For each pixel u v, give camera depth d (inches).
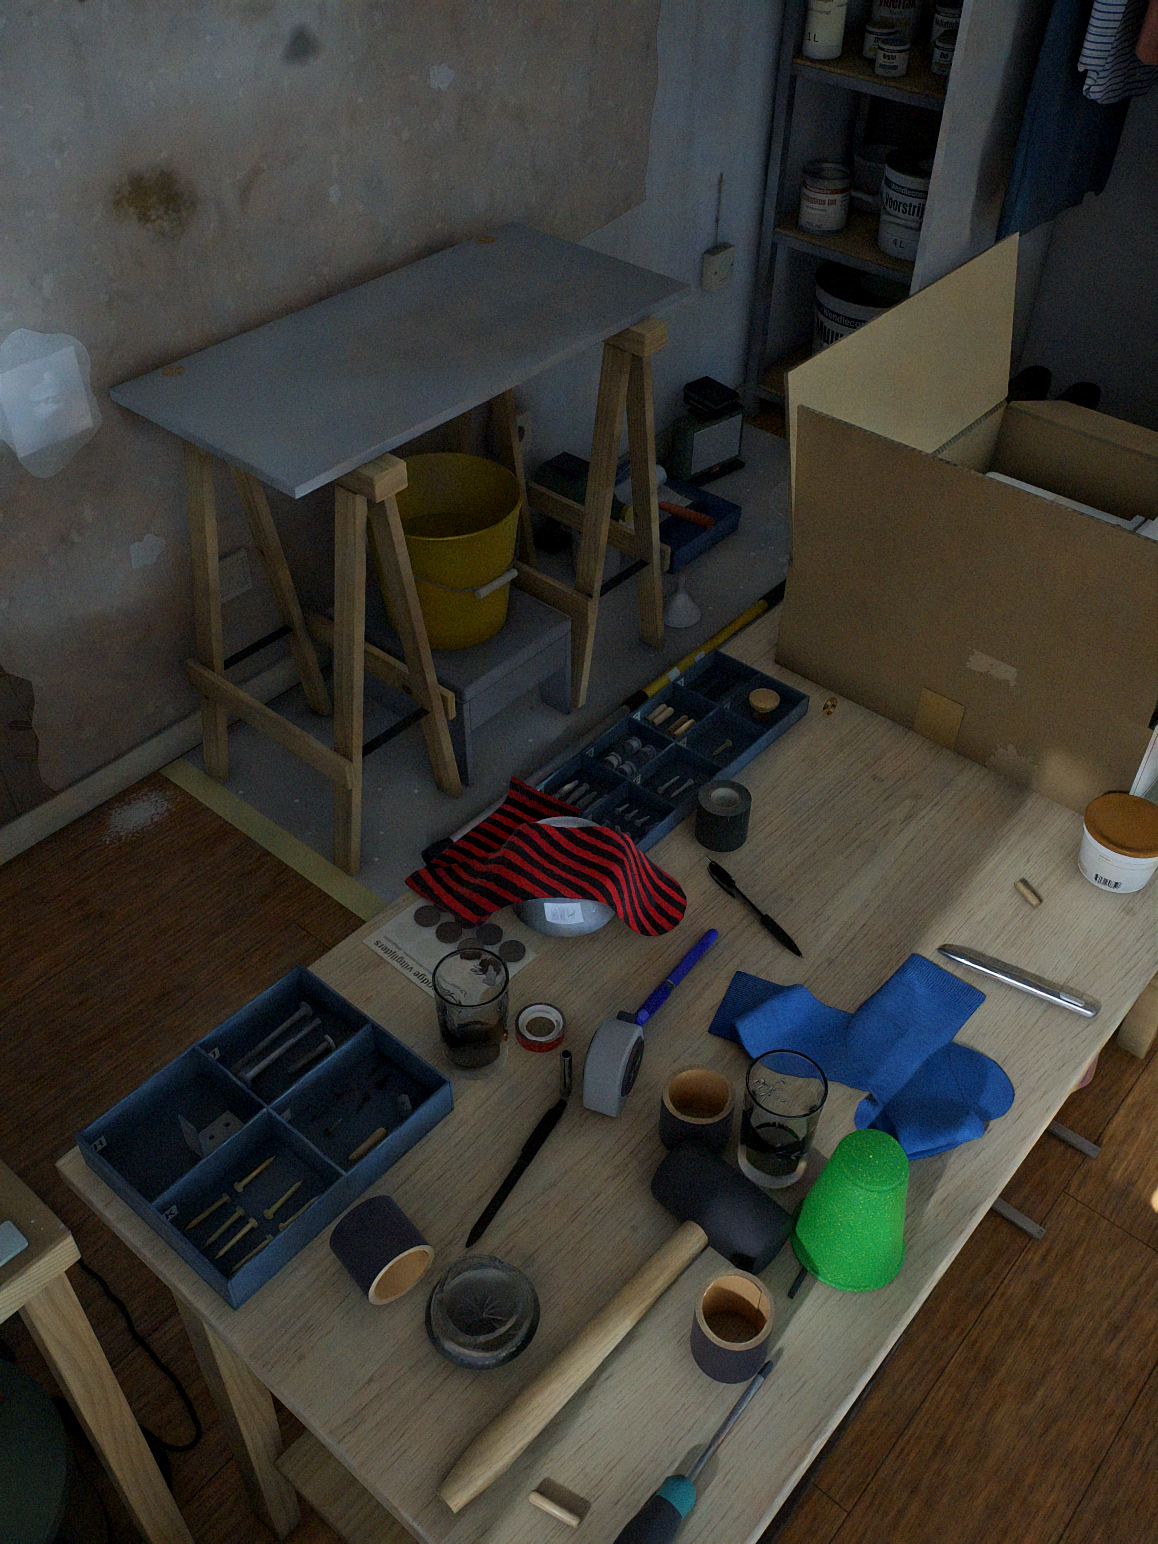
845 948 48.12
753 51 112.73
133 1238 39.82
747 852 51.48
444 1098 42.17
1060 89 99.44
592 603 96.93
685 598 109.98
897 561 52.15
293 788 95.96
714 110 112.29
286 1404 36.99
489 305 86.15
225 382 78.26
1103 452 64.68
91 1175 41.27
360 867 90.50
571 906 47.22
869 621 55.26
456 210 95.29
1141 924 49.14
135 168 75.55
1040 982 47.14
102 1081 78.12
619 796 52.92
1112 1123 77.00
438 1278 39.01
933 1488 62.78
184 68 75.14
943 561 50.57
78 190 73.62
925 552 50.88
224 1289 37.67
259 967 84.28
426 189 92.32
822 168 121.63
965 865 51.15
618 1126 42.72
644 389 90.41
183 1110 42.77
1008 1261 70.87
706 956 47.77
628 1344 37.70
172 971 83.98
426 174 91.73
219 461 89.24
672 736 56.04
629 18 99.90
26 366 75.83
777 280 131.54
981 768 55.10
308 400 76.86
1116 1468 63.57
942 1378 66.42
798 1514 61.88
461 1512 34.54
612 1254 39.61
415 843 92.18
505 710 102.46
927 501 49.20
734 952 47.91
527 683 96.11
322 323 84.00
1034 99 98.08
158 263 79.27
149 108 74.62
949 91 97.18
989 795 53.95
